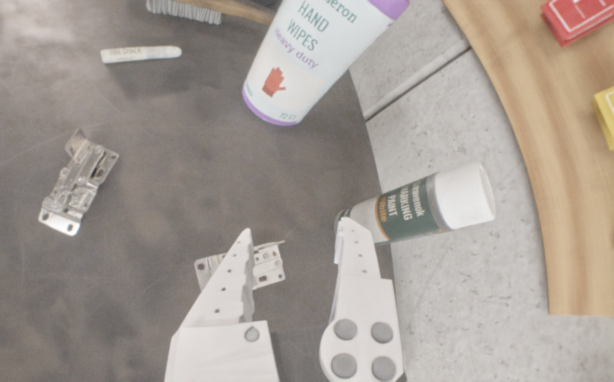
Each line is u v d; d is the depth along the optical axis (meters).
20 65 0.113
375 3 0.106
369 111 0.420
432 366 0.325
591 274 0.126
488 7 0.154
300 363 0.054
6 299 0.111
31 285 0.125
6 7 0.095
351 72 0.440
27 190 0.126
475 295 0.265
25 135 0.123
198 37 0.228
